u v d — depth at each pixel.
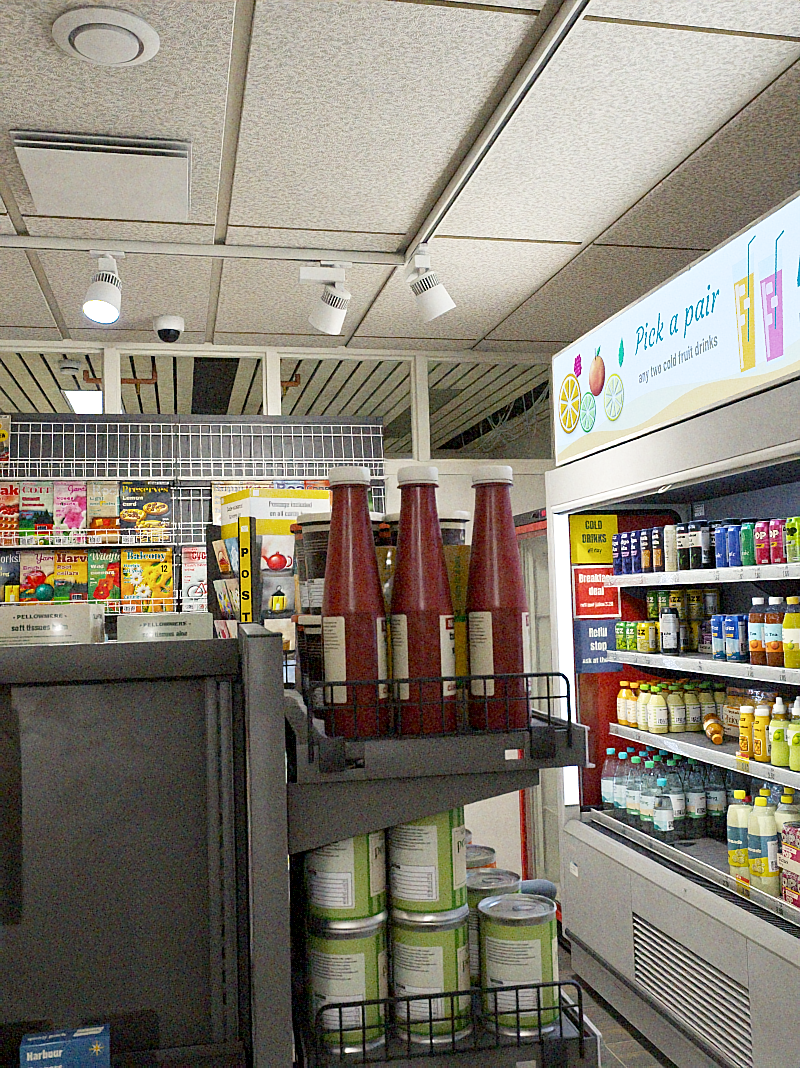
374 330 4.303
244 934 1.145
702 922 2.785
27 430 4.238
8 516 4.150
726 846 3.358
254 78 2.216
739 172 2.790
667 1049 3.062
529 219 3.097
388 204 2.943
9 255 3.268
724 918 2.683
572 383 3.611
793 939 2.435
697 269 2.734
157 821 1.135
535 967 0.915
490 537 0.950
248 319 4.089
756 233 2.454
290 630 3.077
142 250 3.170
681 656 3.443
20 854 1.108
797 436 2.319
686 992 2.906
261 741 0.856
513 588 0.944
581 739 0.914
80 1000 1.110
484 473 0.956
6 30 2.002
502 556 0.946
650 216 3.097
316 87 2.263
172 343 4.423
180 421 4.378
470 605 0.953
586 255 3.438
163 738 1.142
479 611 0.942
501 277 3.641
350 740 0.873
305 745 0.870
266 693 0.859
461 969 0.917
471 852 1.167
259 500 3.085
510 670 0.935
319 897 0.903
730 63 2.216
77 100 2.285
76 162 2.493
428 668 0.920
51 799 1.117
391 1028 0.939
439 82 2.257
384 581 1.008
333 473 0.935
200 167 2.654
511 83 2.291
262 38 2.060
